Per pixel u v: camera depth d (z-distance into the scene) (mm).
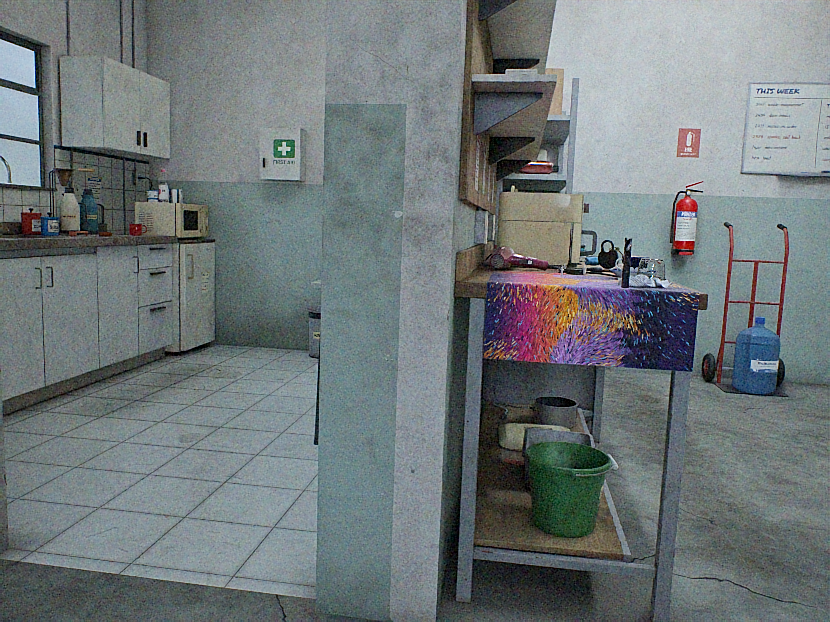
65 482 2517
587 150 4762
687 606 1831
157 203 4738
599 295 1646
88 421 3264
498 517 1968
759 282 4688
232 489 2512
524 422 2941
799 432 3514
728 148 4616
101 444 2946
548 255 2435
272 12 4994
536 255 2445
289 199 5144
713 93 4589
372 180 1585
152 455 2835
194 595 1798
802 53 4474
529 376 3290
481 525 1911
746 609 1826
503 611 1777
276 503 2403
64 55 4260
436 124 1546
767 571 2038
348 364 1648
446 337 1602
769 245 4649
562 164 4756
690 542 2214
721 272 4719
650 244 4771
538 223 2430
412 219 1581
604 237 4815
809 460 3075
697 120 4626
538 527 1901
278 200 5158
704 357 4690
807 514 2470
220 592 1818
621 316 1644
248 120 5120
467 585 1806
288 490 2523
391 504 1674
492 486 2202
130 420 3305
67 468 2655
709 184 4663
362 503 1685
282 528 2210
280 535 2160
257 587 1849
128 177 5021
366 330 1630
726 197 4655
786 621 1774
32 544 2038
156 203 4739
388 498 1673
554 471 1810
